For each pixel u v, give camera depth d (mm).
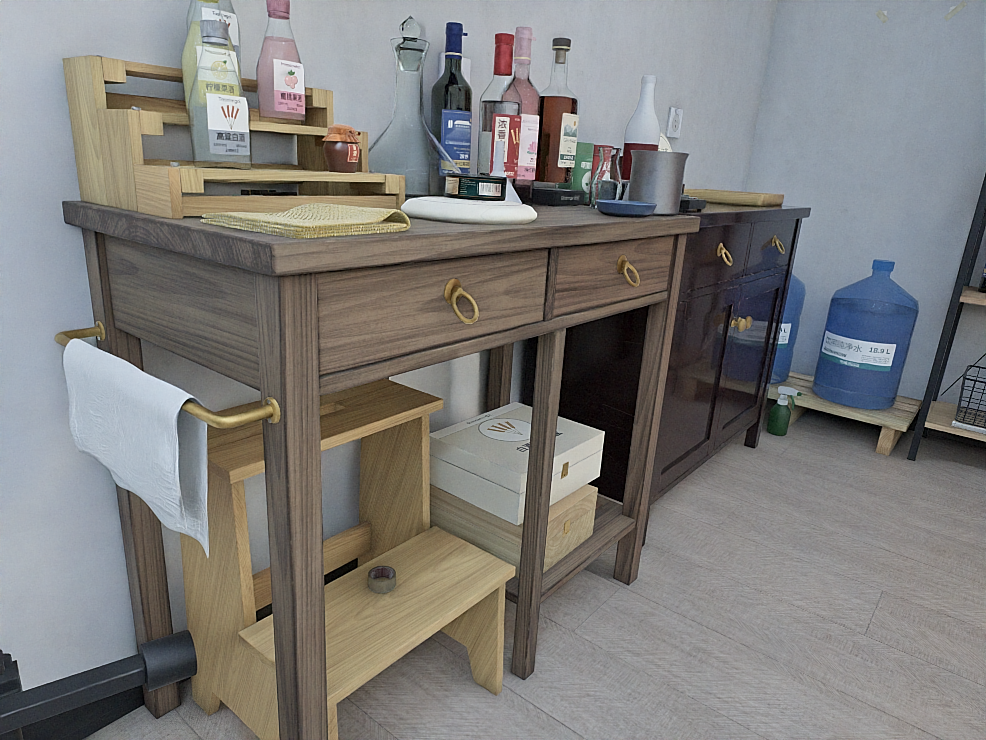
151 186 686
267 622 895
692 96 2068
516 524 1126
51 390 845
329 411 1033
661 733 1051
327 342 634
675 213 1177
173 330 733
